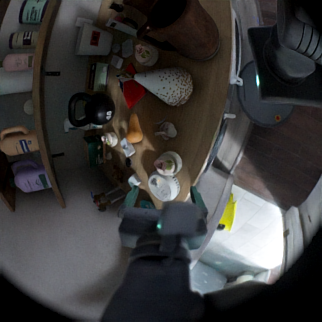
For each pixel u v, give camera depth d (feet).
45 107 1.921
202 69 0.907
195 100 1.015
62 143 2.426
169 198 1.207
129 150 1.745
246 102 2.230
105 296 0.394
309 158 1.000
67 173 2.567
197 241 0.297
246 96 2.204
